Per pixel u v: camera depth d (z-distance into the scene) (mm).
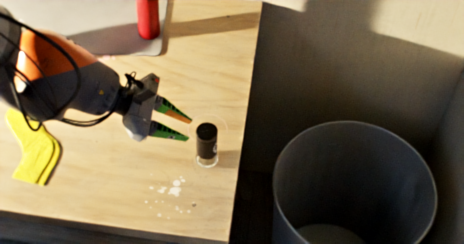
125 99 1230
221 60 1574
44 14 1649
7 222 1887
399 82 1900
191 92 1505
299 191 1993
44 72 1131
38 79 1134
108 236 1878
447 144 1907
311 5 1713
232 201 1325
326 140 1855
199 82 1526
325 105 2019
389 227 1983
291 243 1658
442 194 1895
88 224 1285
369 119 2046
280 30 1797
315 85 1954
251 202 2258
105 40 1596
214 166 1377
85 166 1362
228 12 1684
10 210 1284
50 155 1369
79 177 1344
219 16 1673
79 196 1314
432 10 1673
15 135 1399
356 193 2030
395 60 1832
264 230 2190
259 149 2237
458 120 1822
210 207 1313
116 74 1226
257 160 2288
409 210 1839
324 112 2046
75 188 1326
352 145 1876
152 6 1520
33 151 1373
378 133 1812
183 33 1628
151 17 1545
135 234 1292
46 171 1345
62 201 1305
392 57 1825
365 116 2037
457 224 1711
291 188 1940
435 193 1667
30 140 1391
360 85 1930
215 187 1344
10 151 1376
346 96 1975
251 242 2159
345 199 2067
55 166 1358
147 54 1571
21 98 1118
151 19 1549
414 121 2028
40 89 1091
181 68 1551
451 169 1834
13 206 1291
